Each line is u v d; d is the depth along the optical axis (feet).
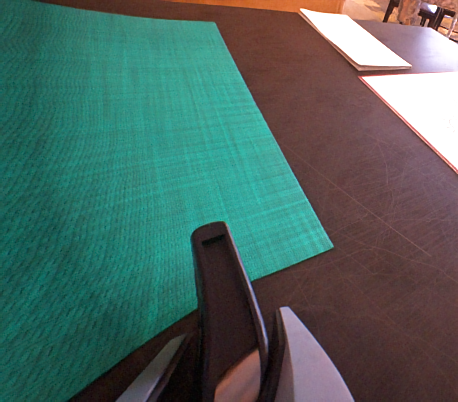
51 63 0.785
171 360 0.352
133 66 0.854
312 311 0.484
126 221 0.510
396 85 1.333
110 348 0.412
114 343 0.414
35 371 0.407
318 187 0.717
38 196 0.531
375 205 0.727
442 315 0.547
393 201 0.756
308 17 1.668
